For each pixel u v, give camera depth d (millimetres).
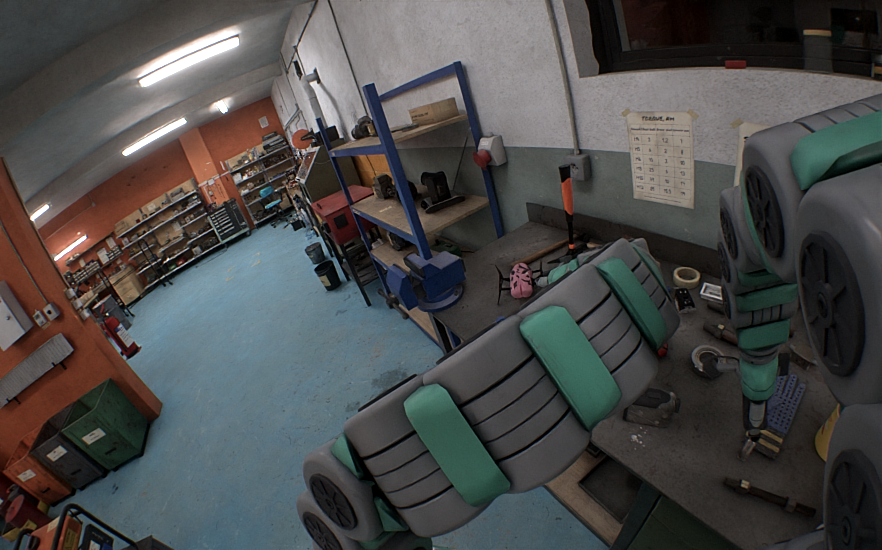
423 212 1727
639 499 565
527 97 1125
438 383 202
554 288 215
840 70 363
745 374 324
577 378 190
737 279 254
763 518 303
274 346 2819
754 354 304
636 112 804
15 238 1294
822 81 354
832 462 61
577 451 179
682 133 717
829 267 65
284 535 1276
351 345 2526
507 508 1208
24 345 1458
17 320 1327
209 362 2891
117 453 1753
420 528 190
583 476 1040
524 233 1357
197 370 2822
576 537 1012
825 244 63
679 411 532
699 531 401
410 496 192
